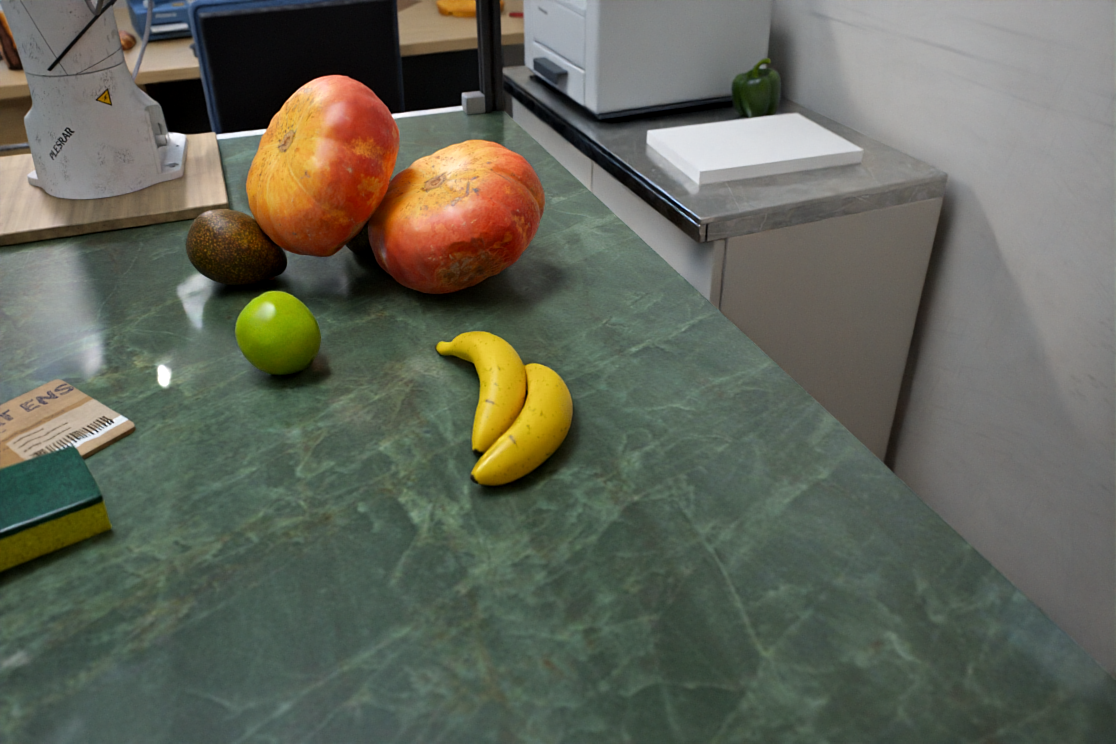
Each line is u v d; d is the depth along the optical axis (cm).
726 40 173.3
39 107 106.7
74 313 89.5
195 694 51.9
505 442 66.3
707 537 62.2
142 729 50.0
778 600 57.4
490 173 87.2
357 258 99.2
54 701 51.6
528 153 126.5
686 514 64.1
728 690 51.7
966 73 145.2
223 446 71.3
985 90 142.5
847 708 50.7
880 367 164.9
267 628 55.9
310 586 58.8
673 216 141.3
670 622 56.0
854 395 165.9
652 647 54.4
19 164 120.6
